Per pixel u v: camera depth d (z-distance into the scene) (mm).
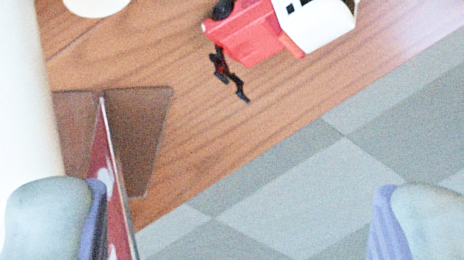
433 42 608
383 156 2098
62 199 147
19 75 430
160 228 2112
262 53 543
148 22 542
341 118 1968
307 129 1970
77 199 147
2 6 451
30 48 443
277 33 516
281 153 2010
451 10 590
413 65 1895
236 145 641
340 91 624
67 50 545
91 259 140
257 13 525
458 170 2203
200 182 662
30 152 409
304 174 2082
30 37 448
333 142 2022
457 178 2227
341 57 600
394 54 609
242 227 2180
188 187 663
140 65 566
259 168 2032
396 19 585
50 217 144
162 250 2177
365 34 589
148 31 547
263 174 2050
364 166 2110
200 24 552
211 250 2221
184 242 2173
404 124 2030
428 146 2108
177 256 2208
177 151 632
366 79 620
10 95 423
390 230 148
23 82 429
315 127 1971
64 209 145
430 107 2007
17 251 140
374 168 2124
